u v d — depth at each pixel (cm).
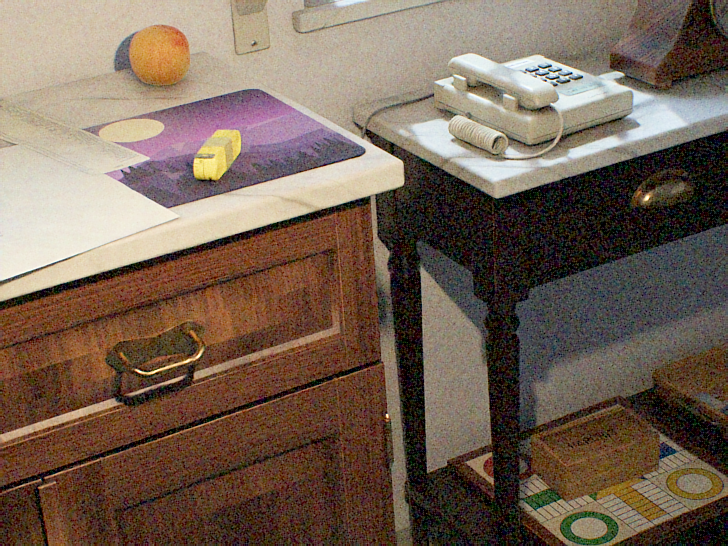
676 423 245.5
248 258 155.0
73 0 186.6
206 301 154.9
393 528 177.3
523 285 196.4
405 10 210.4
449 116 203.2
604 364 252.8
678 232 206.8
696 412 238.3
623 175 197.8
